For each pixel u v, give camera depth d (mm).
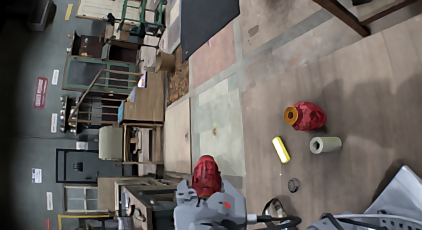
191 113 2747
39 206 4464
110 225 2028
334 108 273
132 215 1845
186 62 3089
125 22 6011
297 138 329
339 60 267
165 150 3573
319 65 298
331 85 279
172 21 3780
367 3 761
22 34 4943
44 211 4498
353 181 236
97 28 6080
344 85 260
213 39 2364
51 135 4990
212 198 192
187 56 2975
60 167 4549
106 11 5798
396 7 647
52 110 5112
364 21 795
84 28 5887
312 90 309
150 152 4089
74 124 5192
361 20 799
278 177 357
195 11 2860
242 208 184
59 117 5173
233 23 2025
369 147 223
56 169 4494
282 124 360
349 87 253
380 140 210
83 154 4870
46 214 4504
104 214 5214
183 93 3080
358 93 241
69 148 5157
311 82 311
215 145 2181
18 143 4519
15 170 4347
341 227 154
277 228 133
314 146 250
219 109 2162
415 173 164
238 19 1952
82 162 5248
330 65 281
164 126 3697
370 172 217
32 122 4798
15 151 4441
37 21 5039
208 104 2369
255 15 1731
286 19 1419
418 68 168
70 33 5660
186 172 2722
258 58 1682
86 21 5947
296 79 338
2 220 3844
